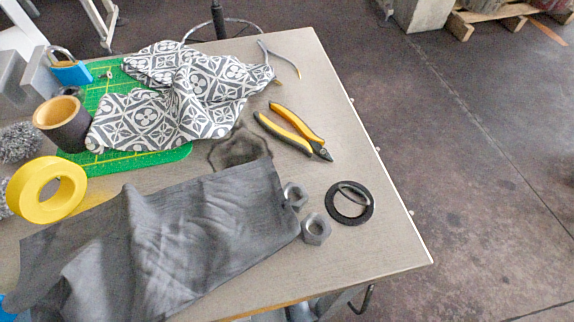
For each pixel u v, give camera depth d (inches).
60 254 12.09
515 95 63.85
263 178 13.94
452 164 53.89
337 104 16.88
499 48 73.29
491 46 73.79
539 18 80.67
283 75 18.36
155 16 83.34
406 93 64.57
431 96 63.95
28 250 12.21
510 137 57.31
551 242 45.53
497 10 74.66
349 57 71.91
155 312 10.16
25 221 13.01
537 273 42.97
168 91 17.16
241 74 16.62
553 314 39.94
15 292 10.35
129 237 11.35
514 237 46.04
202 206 12.84
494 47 73.55
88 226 12.78
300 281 11.46
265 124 15.49
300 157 14.81
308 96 17.28
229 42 20.39
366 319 39.84
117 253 11.73
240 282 11.46
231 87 16.15
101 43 69.14
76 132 14.12
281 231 11.95
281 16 82.64
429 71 68.64
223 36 62.83
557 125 58.91
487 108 61.75
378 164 14.52
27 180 10.97
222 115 16.02
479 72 68.25
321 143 14.97
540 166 53.44
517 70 68.51
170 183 14.03
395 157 54.91
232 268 11.19
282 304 11.30
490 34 76.69
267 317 32.42
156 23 81.31
